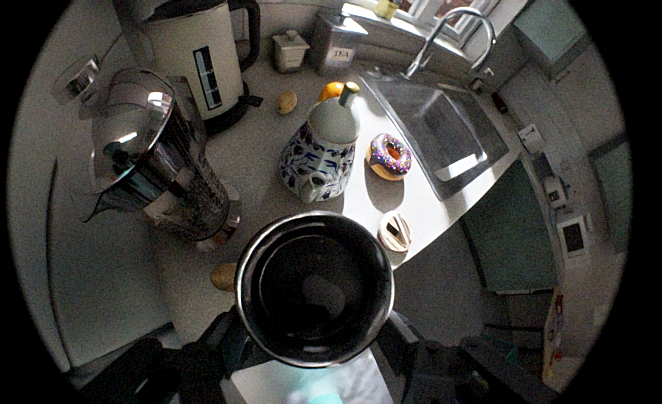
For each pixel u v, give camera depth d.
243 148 0.308
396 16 0.503
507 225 1.071
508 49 0.593
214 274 0.191
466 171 0.459
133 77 0.059
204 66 0.195
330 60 0.393
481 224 1.322
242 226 0.262
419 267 1.298
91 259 0.095
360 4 0.434
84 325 0.053
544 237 0.747
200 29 0.148
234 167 0.292
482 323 1.232
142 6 0.141
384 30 0.453
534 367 0.664
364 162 0.362
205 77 0.210
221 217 0.223
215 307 0.208
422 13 0.493
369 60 0.555
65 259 0.060
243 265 0.068
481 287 1.386
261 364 0.316
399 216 0.320
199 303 0.203
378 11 0.411
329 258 0.096
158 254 0.209
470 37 0.639
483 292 1.371
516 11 0.314
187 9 0.116
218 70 0.218
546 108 0.752
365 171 0.354
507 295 1.364
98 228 0.120
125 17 0.136
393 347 0.064
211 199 0.178
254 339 0.058
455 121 0.632
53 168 0.060
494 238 1.200
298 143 0.224
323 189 0.257
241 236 0.256
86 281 0.078
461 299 1.280
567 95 0.517
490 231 1.239
